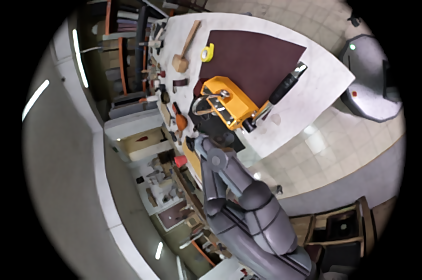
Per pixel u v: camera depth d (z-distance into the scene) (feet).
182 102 2.108
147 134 16.801
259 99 0.864
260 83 0.796
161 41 1.965
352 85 0.659
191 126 2.109
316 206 2.330
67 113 2.063
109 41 2.888
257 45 0.637
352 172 1.242
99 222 2.442
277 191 3.369
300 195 2.904
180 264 6.062
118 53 4.181
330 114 1.651
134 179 11.890
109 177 4.739
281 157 3.327
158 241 7.146
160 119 9.870
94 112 4.379
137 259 2.451
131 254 2.492
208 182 0.290
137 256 2.584
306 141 2.459
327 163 1.975
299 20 1.019
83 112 3.470
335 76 0.305
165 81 2.621
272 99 0.600
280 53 0.540
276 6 1.124
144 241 4.746
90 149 4.469
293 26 1.277
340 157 1.593
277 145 0.874
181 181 6.953
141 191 11.465
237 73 0.930
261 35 0.557
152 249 4.818
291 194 3.236
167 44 1.895
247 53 0.748
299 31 1.256
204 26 0.920
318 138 2.117
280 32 0.438
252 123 0.869
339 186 1.615
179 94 2.112
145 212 9.674
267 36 0.528
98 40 2.505
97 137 5.199
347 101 0.935
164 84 2.691
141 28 2.281
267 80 0.735
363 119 0.828
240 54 0.805
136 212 7.090
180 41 1.444
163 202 11.002
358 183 1.020
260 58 0.685
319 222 1.897
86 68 3.368
